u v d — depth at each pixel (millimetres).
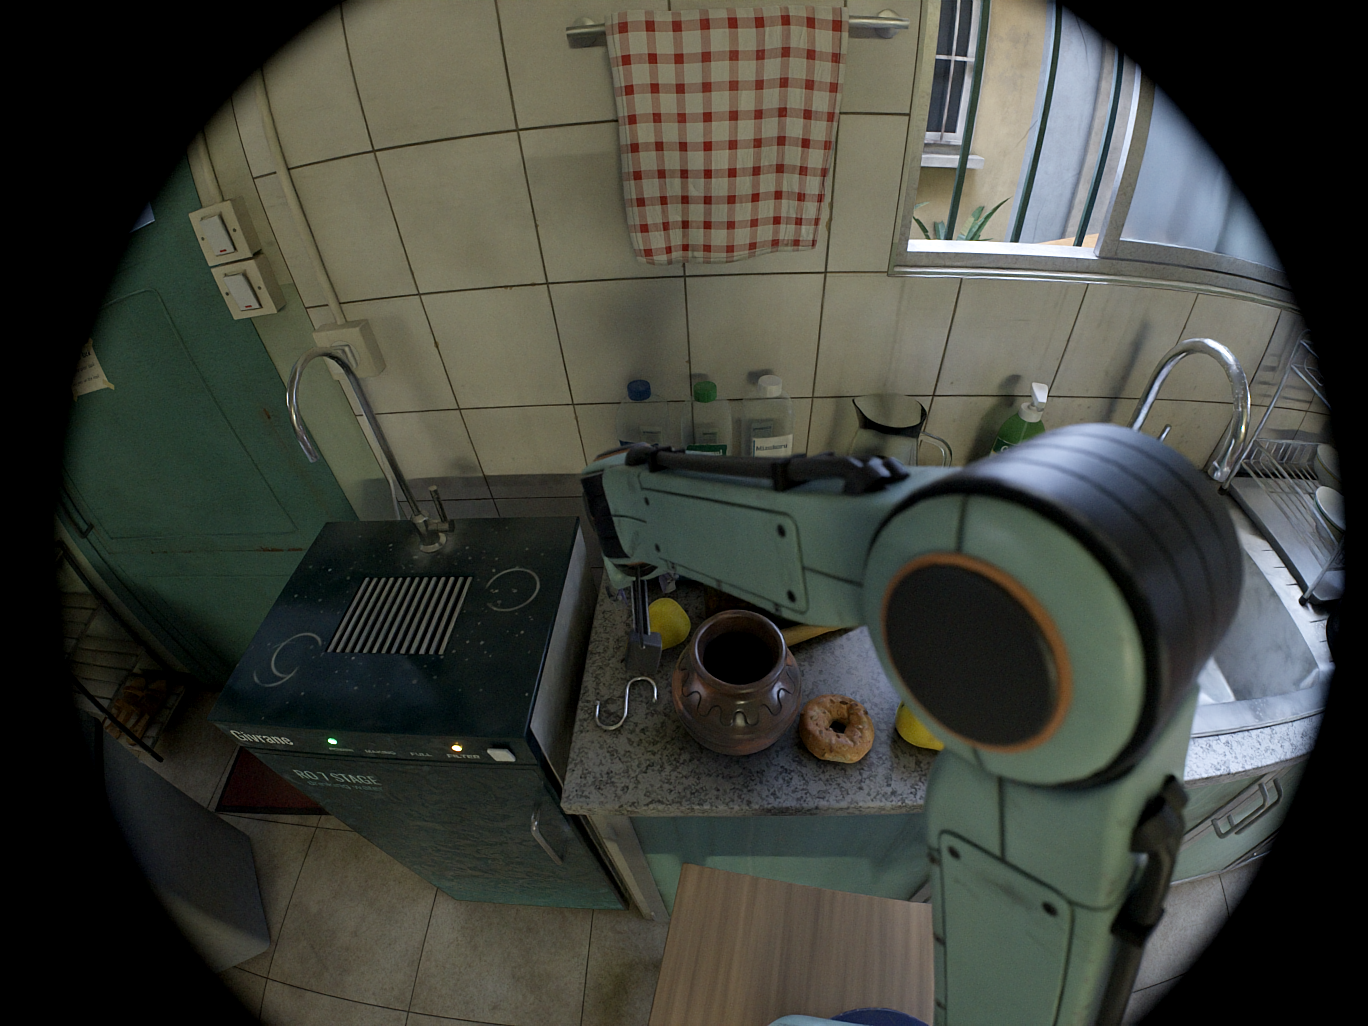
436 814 798
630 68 550
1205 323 786
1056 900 116
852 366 876
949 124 2737
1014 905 128
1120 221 726
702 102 574
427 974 1159
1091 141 2707
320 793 771
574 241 751
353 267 770
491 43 582
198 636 1489
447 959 1184
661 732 686
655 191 642
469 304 814
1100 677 86
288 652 689
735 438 975
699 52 540
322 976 1139
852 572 148
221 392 927
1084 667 88
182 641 1510
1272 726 623
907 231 756
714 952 516
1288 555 794
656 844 780
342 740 633
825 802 617
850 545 146
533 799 734
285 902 1257
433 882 1117
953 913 149
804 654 756
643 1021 1097
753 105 578
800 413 938
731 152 607
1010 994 137
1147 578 83
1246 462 889
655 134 600
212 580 1304
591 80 614
